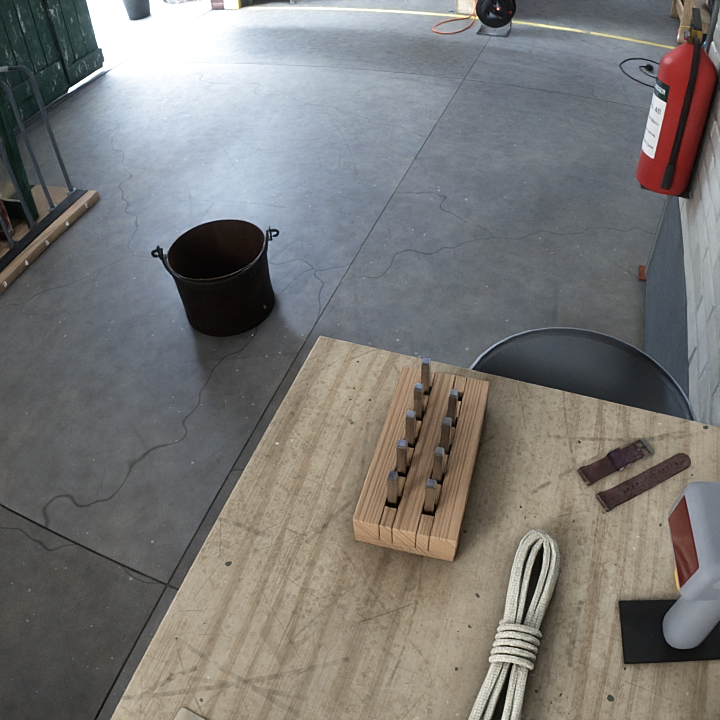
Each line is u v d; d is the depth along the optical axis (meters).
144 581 1.485
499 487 0.567
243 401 1.885
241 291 1.974
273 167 2.870
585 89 3.423
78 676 1.306
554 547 0.500
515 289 2.176
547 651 0.458
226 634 0.482
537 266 2.261
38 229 2.574
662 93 1.420
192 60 4.108
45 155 3.232
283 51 4.069
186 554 1.537
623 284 2.173
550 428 0.610
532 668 0.434
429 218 2.502
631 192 2.605
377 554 0.528
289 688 0.449
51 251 2.527
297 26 4.494
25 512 1.630
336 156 2.908
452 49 3.935
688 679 0.427
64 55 3.750
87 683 1.295
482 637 0.471
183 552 1.541
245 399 1.890
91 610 1.428
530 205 2.544
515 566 0.493
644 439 0.592
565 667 0.447
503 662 0.437
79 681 1.297
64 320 2.199
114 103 3.668
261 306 2.091
